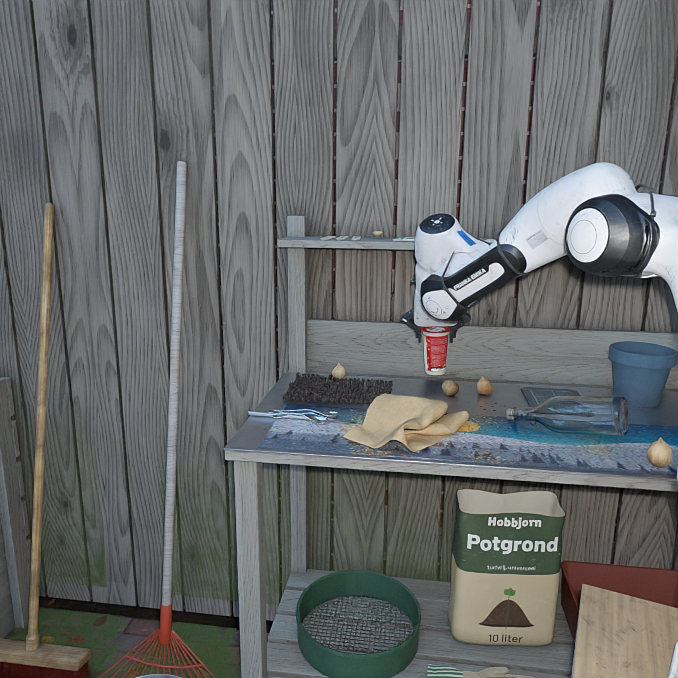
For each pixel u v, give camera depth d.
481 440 1.122
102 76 1.497
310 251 1.526
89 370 1.692
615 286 1.442
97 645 1.749
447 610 1.537
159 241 1.576
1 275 1.662
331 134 1.452
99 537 1.818
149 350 1.652
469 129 1.406
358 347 1.540
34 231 1.618
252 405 1.647
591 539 1.599
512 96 1.377
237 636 1.792
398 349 1.526
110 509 1.790
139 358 1.662
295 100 1.446
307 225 1.498
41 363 1.575
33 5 1.481
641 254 0.704
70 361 1.694
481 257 0.970
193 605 1.828
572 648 1.410
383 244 1.342
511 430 1.173
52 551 1.855
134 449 1.731
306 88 1.436
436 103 1.403
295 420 1.215
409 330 1.511
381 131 1.435
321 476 1.667
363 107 1.428
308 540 1.704
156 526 1.781
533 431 1.169
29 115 1.546
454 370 1.518
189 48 1.452
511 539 1.346
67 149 1.553
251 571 1.155
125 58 1.479
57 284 1.645
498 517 1.335
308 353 1.562
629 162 1.375
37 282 1.652
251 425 1.189
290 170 1.486
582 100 1.359
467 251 1.106
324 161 1.469
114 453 1.743
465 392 1.408
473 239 1.119
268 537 1.736
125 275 1.611
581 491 1.572
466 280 1.008
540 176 1.408
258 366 1.618
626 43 1.321
